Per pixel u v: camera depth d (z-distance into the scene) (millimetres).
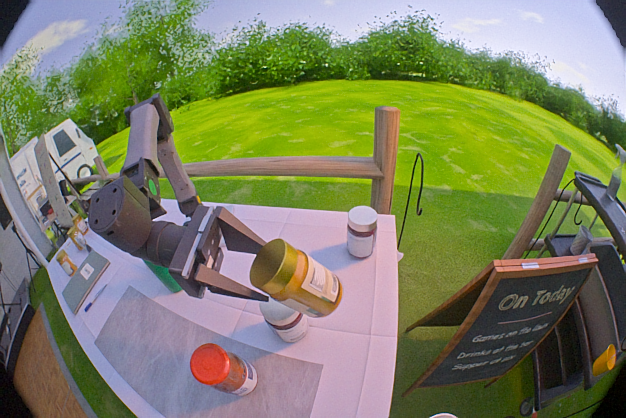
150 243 207
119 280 509
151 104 323
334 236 604
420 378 564
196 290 219
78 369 567
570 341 353
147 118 304
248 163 969
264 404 270
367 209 495
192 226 227
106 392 546
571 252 493
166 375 294
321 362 337
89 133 16804
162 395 252
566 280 257
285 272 227
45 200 1155
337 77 13736
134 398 224
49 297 1013
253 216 718
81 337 303
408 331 967
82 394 412
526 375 486
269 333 394
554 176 554
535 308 320
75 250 642
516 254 864
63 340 688
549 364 337
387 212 943
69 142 3177
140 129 287
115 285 490
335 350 354
